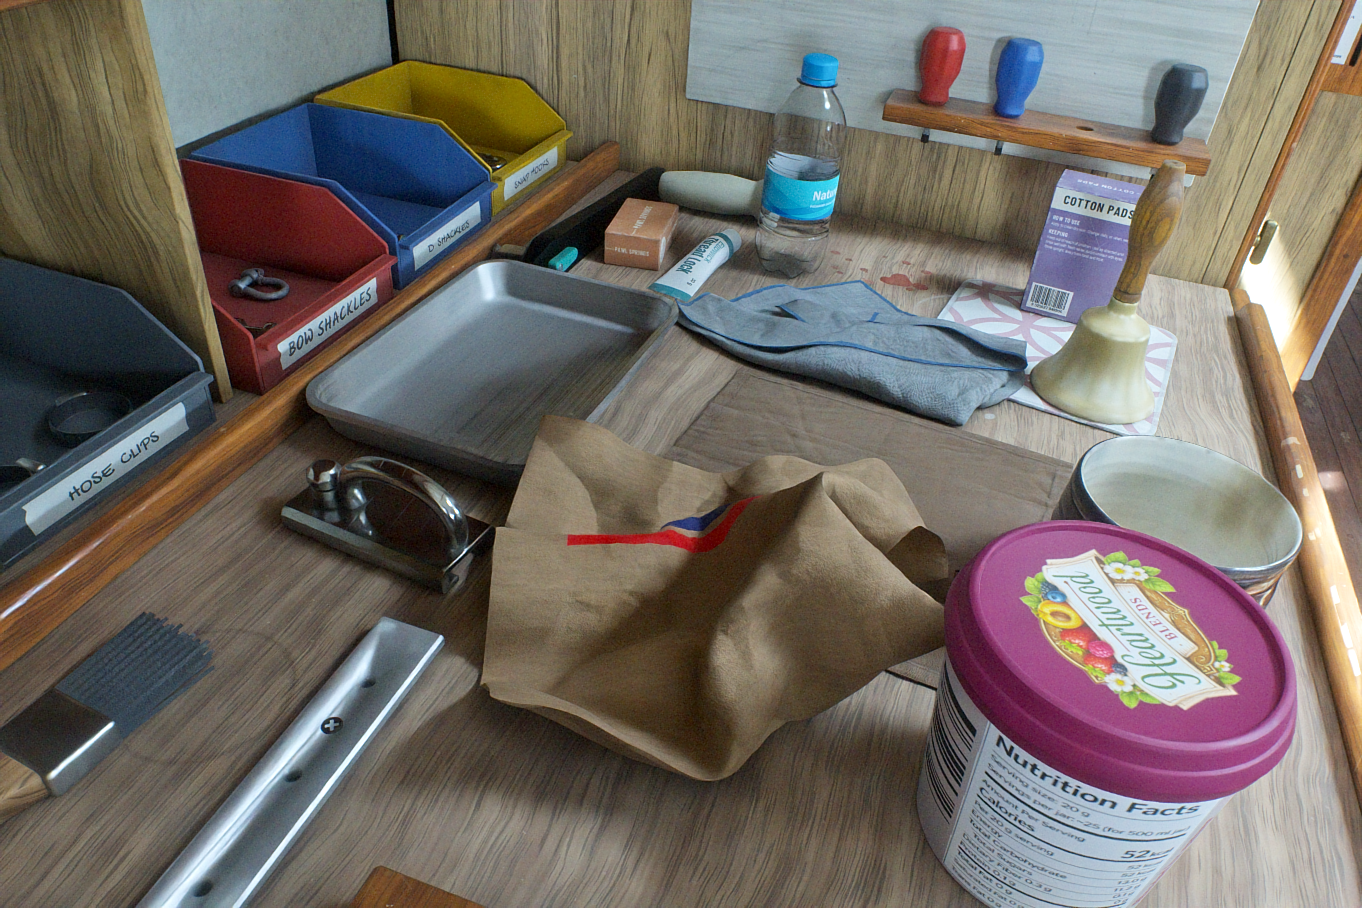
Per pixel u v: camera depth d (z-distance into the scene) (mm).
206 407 559
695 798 388
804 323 680
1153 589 340
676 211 809
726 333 685
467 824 372
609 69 902
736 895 356
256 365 582
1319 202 1808
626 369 595
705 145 911
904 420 619
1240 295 805
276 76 820
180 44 717
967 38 780
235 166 701
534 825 373
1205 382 690
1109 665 309
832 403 629
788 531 383
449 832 368
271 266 725
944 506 549
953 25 778
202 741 393
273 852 346
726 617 384
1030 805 315
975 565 340
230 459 516
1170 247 824
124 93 481
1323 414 2403
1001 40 773
